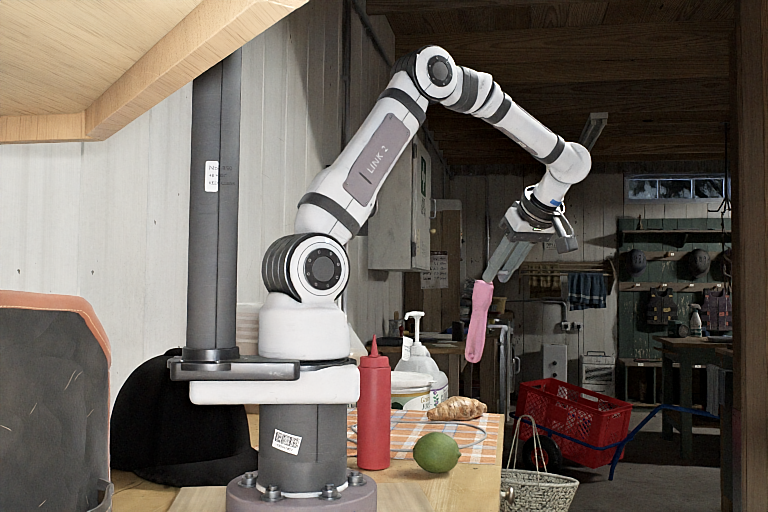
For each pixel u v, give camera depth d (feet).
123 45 1.389
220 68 2.436
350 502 2.411
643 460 15.646
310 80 7.559
